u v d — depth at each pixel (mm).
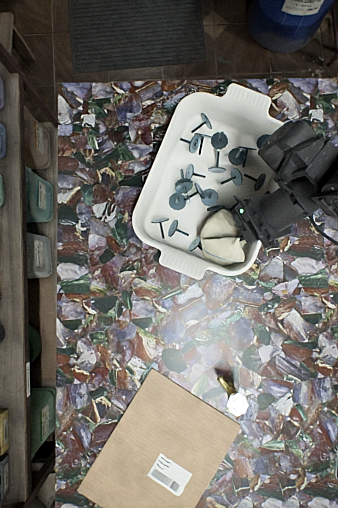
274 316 620
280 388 610
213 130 639
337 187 327
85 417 605
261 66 1587
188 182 600
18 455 963
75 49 1588
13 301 1000
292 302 623
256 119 588
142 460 595
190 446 595
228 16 1608
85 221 635
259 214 445
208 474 591
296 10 1325
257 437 602
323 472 597
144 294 624
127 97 656
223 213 579
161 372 612
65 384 610
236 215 455
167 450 595
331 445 601
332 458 599
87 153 646
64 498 594
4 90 1055
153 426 597
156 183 602
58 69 1586
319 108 654
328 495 594
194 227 623
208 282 626
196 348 616
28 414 1001
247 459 599
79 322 619
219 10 1611
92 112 653
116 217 636
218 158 610
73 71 1581
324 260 629
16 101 1052
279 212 430
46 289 1404
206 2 1614
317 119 652
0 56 982
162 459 594
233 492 595
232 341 617
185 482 591
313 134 357
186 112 609
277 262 629
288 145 353
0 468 956
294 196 420
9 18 1336
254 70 1585
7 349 988
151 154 646
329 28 1604
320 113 653
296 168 379
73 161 645
